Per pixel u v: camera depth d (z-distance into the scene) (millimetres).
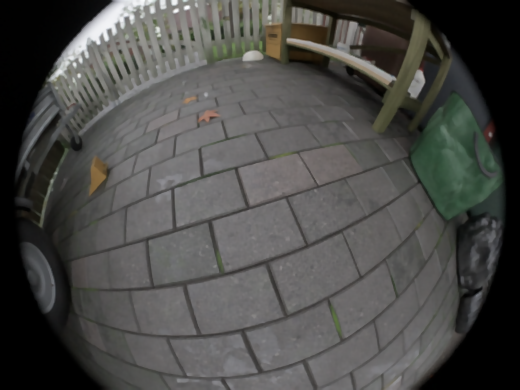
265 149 461
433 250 276
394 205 361
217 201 376
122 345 154
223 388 146
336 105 627
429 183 347
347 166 427
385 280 265
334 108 605
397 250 298
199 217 356
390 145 497
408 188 395
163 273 290
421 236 304
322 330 229
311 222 348
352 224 347
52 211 351
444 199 282
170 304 255
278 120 535
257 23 831
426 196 374
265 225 346
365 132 523
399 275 263
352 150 462
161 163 446
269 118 539
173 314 244
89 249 290
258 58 1110
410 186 397
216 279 290
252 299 271
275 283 292
